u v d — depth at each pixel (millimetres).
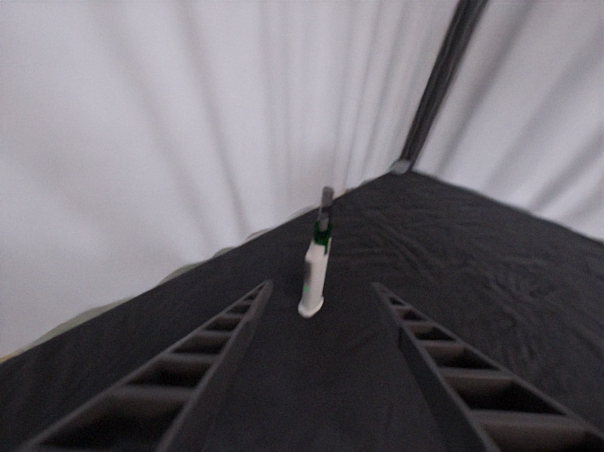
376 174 641
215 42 223
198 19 204
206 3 202
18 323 241
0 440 194
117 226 251
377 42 370
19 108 162
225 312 92
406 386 236
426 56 493
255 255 381
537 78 434
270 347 263
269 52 258
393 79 453
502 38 448
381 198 550
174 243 323
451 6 447
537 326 295
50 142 182
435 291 335
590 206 443
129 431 54
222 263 364
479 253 404
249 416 212
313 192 484
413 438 204
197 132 249
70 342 260
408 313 93
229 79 249
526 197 523
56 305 261
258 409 217
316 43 296
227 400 222
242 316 88
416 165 697
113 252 257
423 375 64
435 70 519
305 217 475
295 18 263
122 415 53
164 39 191
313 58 306
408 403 225
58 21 152
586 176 430
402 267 371
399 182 625
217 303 306
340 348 265
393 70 435
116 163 224
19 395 219
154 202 269
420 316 87
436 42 485
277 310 301
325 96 349
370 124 475
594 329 295
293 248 398
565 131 430
